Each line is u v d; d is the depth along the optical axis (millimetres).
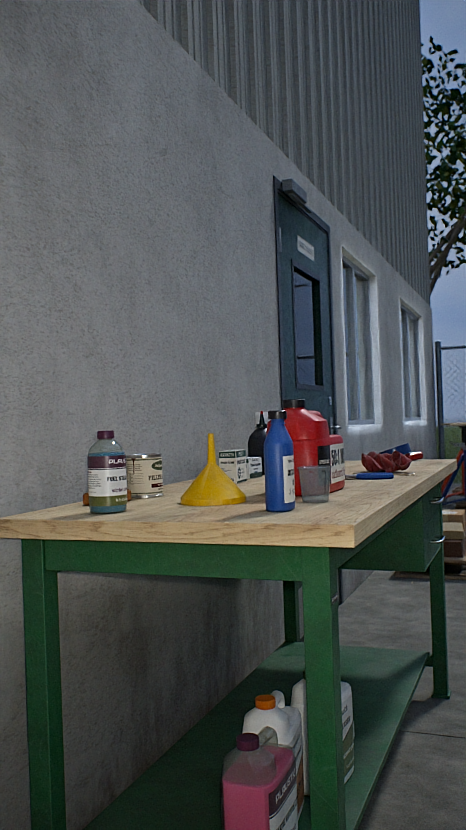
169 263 2378
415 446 7249
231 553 1346
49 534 1418
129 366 2118
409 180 7479
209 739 2112
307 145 4032
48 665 1491
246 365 2994
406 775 2219
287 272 3551
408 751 2378
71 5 1905
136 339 2161
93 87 1990
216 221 2753
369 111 5701
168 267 2371
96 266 1973
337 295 4473
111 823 1684
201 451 2559
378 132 5979
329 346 4252
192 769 1933
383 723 2180
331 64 4612
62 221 1835
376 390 5652
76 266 1885
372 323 5657
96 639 1913
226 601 2720
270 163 3367
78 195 1905
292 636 3026
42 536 1424
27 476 1675
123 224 2114
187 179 2527
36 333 1723
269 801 1391
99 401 1965
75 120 1904
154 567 1403
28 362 1692
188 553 1377
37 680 1492
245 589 2901
